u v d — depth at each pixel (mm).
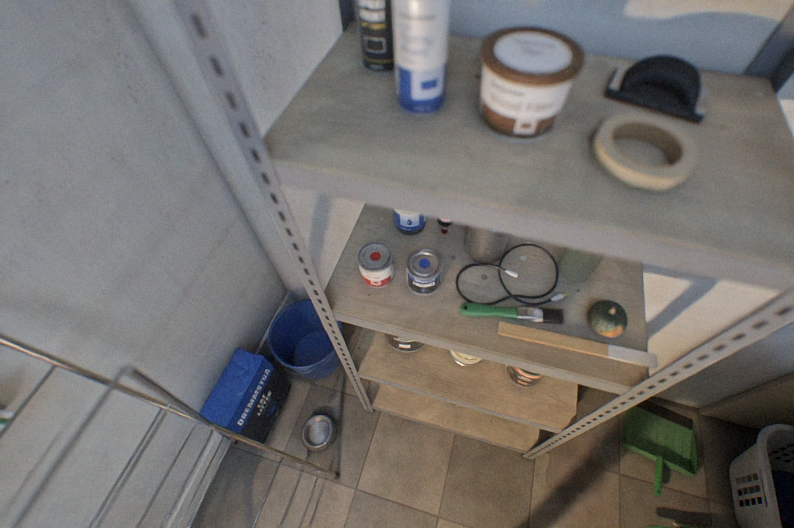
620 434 1507
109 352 911
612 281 842
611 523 1346
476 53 606
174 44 823
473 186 445
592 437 1502
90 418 395
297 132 502
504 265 868
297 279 1627
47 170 699
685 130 499
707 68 583
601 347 752
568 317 795
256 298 1506
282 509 1378
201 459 1364
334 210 1155
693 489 1400
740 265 396
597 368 735
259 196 1205
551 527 1341
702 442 1487
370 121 513
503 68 418
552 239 445
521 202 431
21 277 697
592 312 762
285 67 795
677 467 1403
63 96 698
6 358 701
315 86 560
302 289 1697
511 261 873
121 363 952
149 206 932
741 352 1161
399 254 887
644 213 420
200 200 1095
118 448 999
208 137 1043
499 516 1361
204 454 1373
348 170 461
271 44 760
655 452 1465
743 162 465
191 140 1014
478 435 1420
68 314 796
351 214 1147
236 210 1265
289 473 1442
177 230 1036
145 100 858
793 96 581
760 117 513
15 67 620
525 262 872
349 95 546
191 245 1100
